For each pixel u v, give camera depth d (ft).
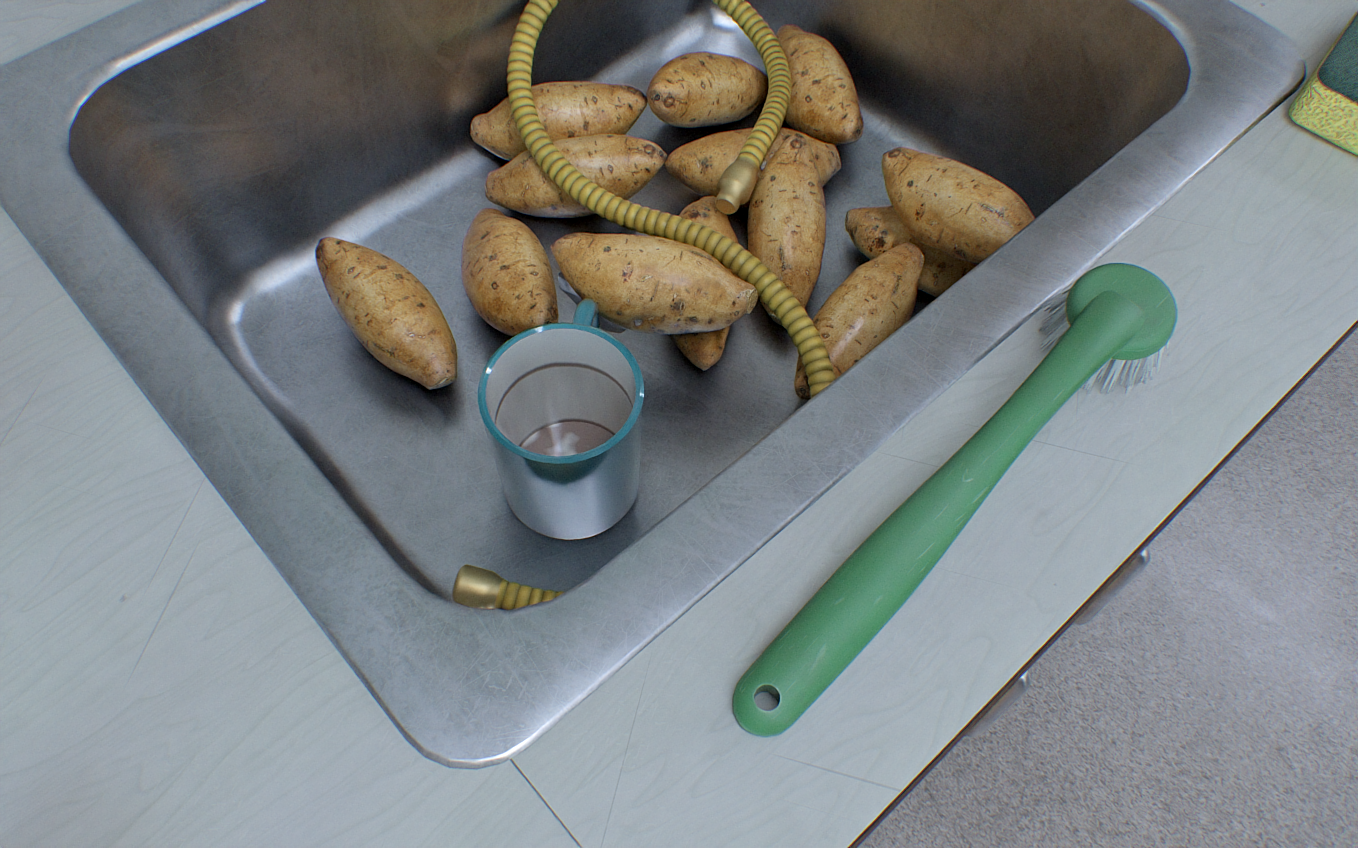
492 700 1.205
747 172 2.095
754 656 1.249
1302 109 1.680
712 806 1.163
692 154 2.228
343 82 2.036
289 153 2.055
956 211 1.933
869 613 1.217
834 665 1.199
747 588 1.292
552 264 2.242
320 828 1.142
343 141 2.126
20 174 1.583
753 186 2.112
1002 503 1.359
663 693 1.224
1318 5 1.866
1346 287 1.550
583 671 1.225
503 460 1.724
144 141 1.825
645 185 2.359
